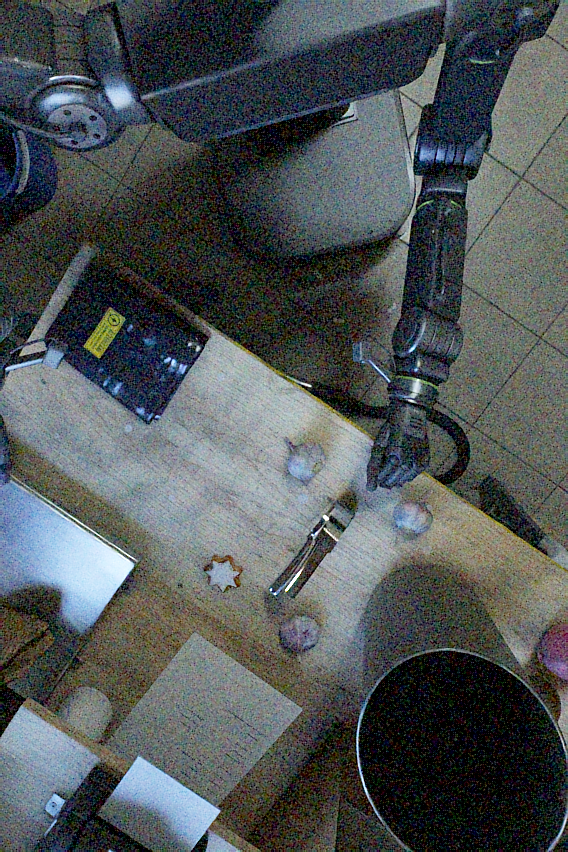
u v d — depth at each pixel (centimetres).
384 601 78.1
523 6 52.3
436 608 68.4
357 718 92.8
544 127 153.9
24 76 52.7
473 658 77.4
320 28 49.1
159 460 88.1
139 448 88.1
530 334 163.8
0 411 89.2
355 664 91.1
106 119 57.5
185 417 86.5
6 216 172.3
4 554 88.3
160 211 167.6
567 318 162.0
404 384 74.4
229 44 50.0
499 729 74.4
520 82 152.5
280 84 55.5
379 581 88.2
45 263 173.7
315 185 138.6
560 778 60.7
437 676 80.8
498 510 155.2
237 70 50.5
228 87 53.4
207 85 51.9
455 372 167.7
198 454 87.3
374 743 69.0
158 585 92.0
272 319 170.1
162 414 86.8
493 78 64.8
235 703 94.4
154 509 89.7
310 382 169.3
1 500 86.7
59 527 86.5
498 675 76.4
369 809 80.0
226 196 141.1
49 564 87.8
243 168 139.5
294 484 86.7
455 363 167.3
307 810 85.0
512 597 86.6
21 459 90.4
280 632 88.8
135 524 90.4
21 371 87.7
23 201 157.7
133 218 168.7
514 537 85.1
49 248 172.8
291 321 169.7
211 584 89.9
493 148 156.0
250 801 97.6
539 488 171.4
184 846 67.8
